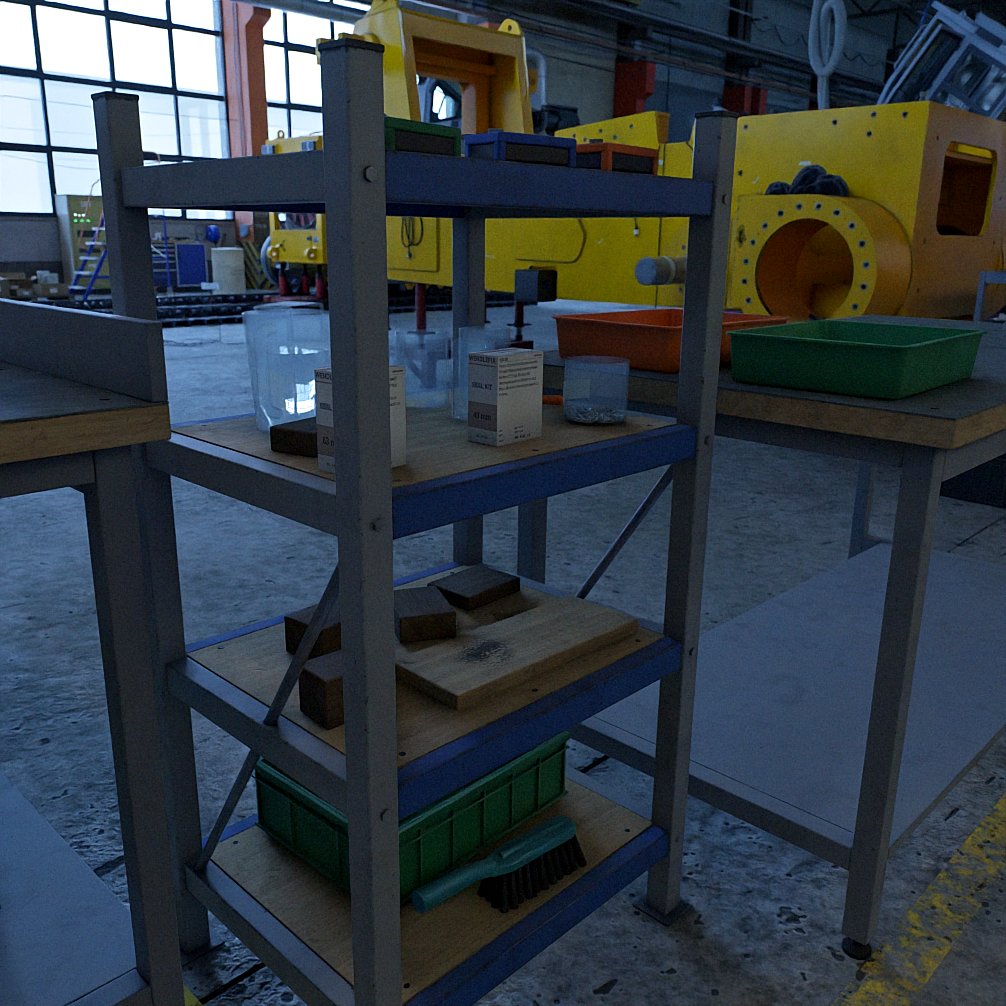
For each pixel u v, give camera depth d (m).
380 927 1.023
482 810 1.382
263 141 17.965
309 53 19.158
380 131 0.819
